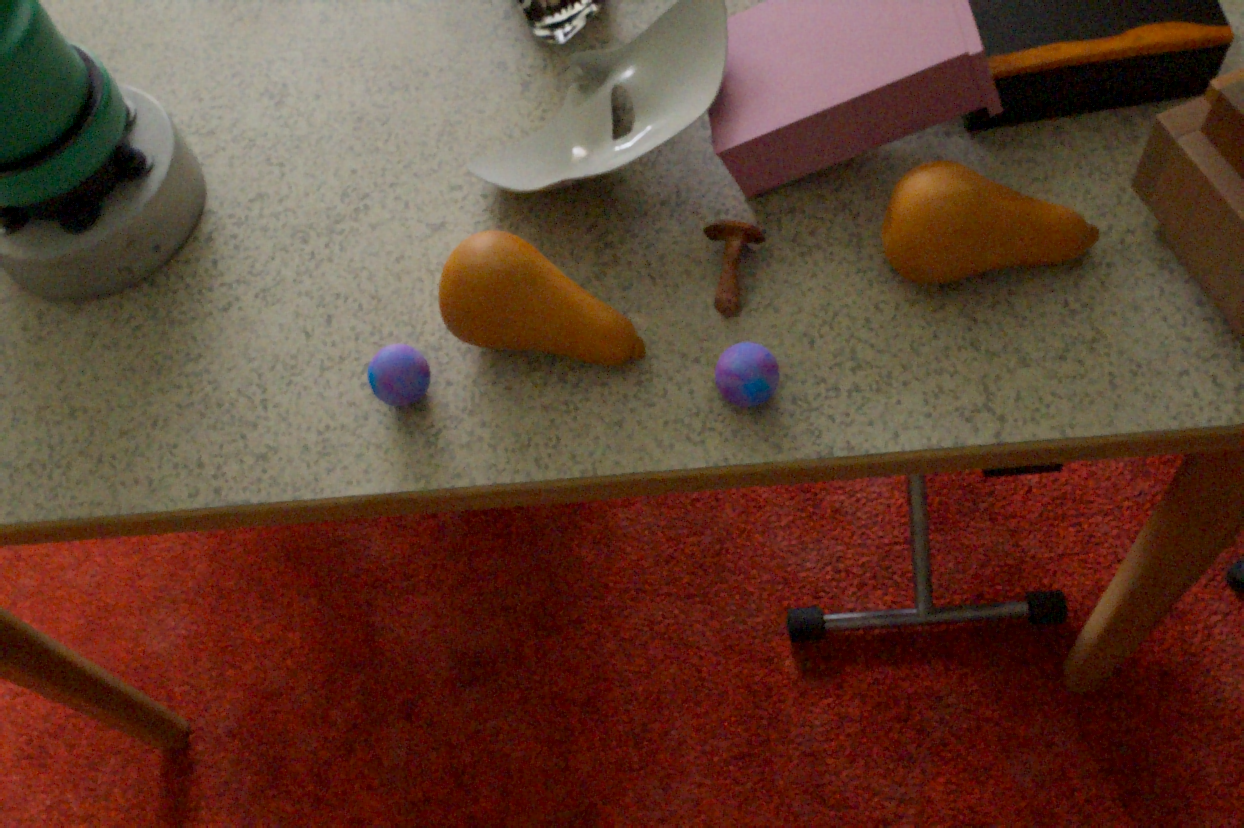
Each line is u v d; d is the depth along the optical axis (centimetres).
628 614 141.1
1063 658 132.6
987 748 129.2
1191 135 62.0
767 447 66.6
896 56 66.9
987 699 131.5
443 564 146.9
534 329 67.5
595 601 142.3
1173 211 64.8
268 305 75.4
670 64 74.8
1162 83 72.7
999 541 139.7
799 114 68.5
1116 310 67.9
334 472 69.2
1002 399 66.2
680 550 144.0
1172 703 129.0
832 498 144.7
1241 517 87.2
